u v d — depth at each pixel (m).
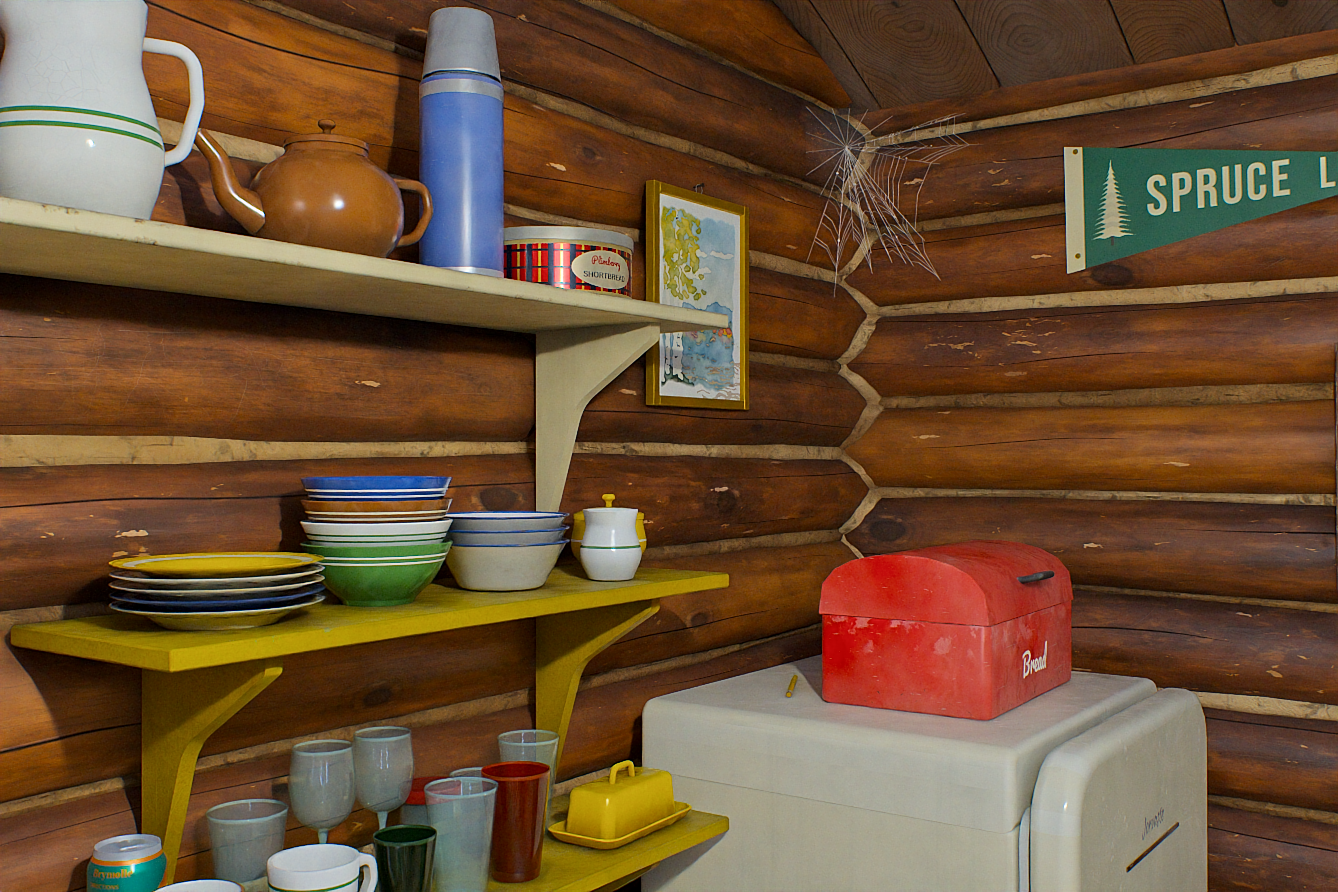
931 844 1.497
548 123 1.714
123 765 1.237
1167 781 1.707
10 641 1.154
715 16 2.047
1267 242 2.018
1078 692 1.797
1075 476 2.204
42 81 0.979
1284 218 2.003
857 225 2.429
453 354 1.573
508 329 1.647
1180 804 1.761
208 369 1.288
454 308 1.412
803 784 1.599
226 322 1.320
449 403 1.563
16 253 1.026
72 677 1.175
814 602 2.277
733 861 1.660
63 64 0.986
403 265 1.192
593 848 1.506
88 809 1.212
